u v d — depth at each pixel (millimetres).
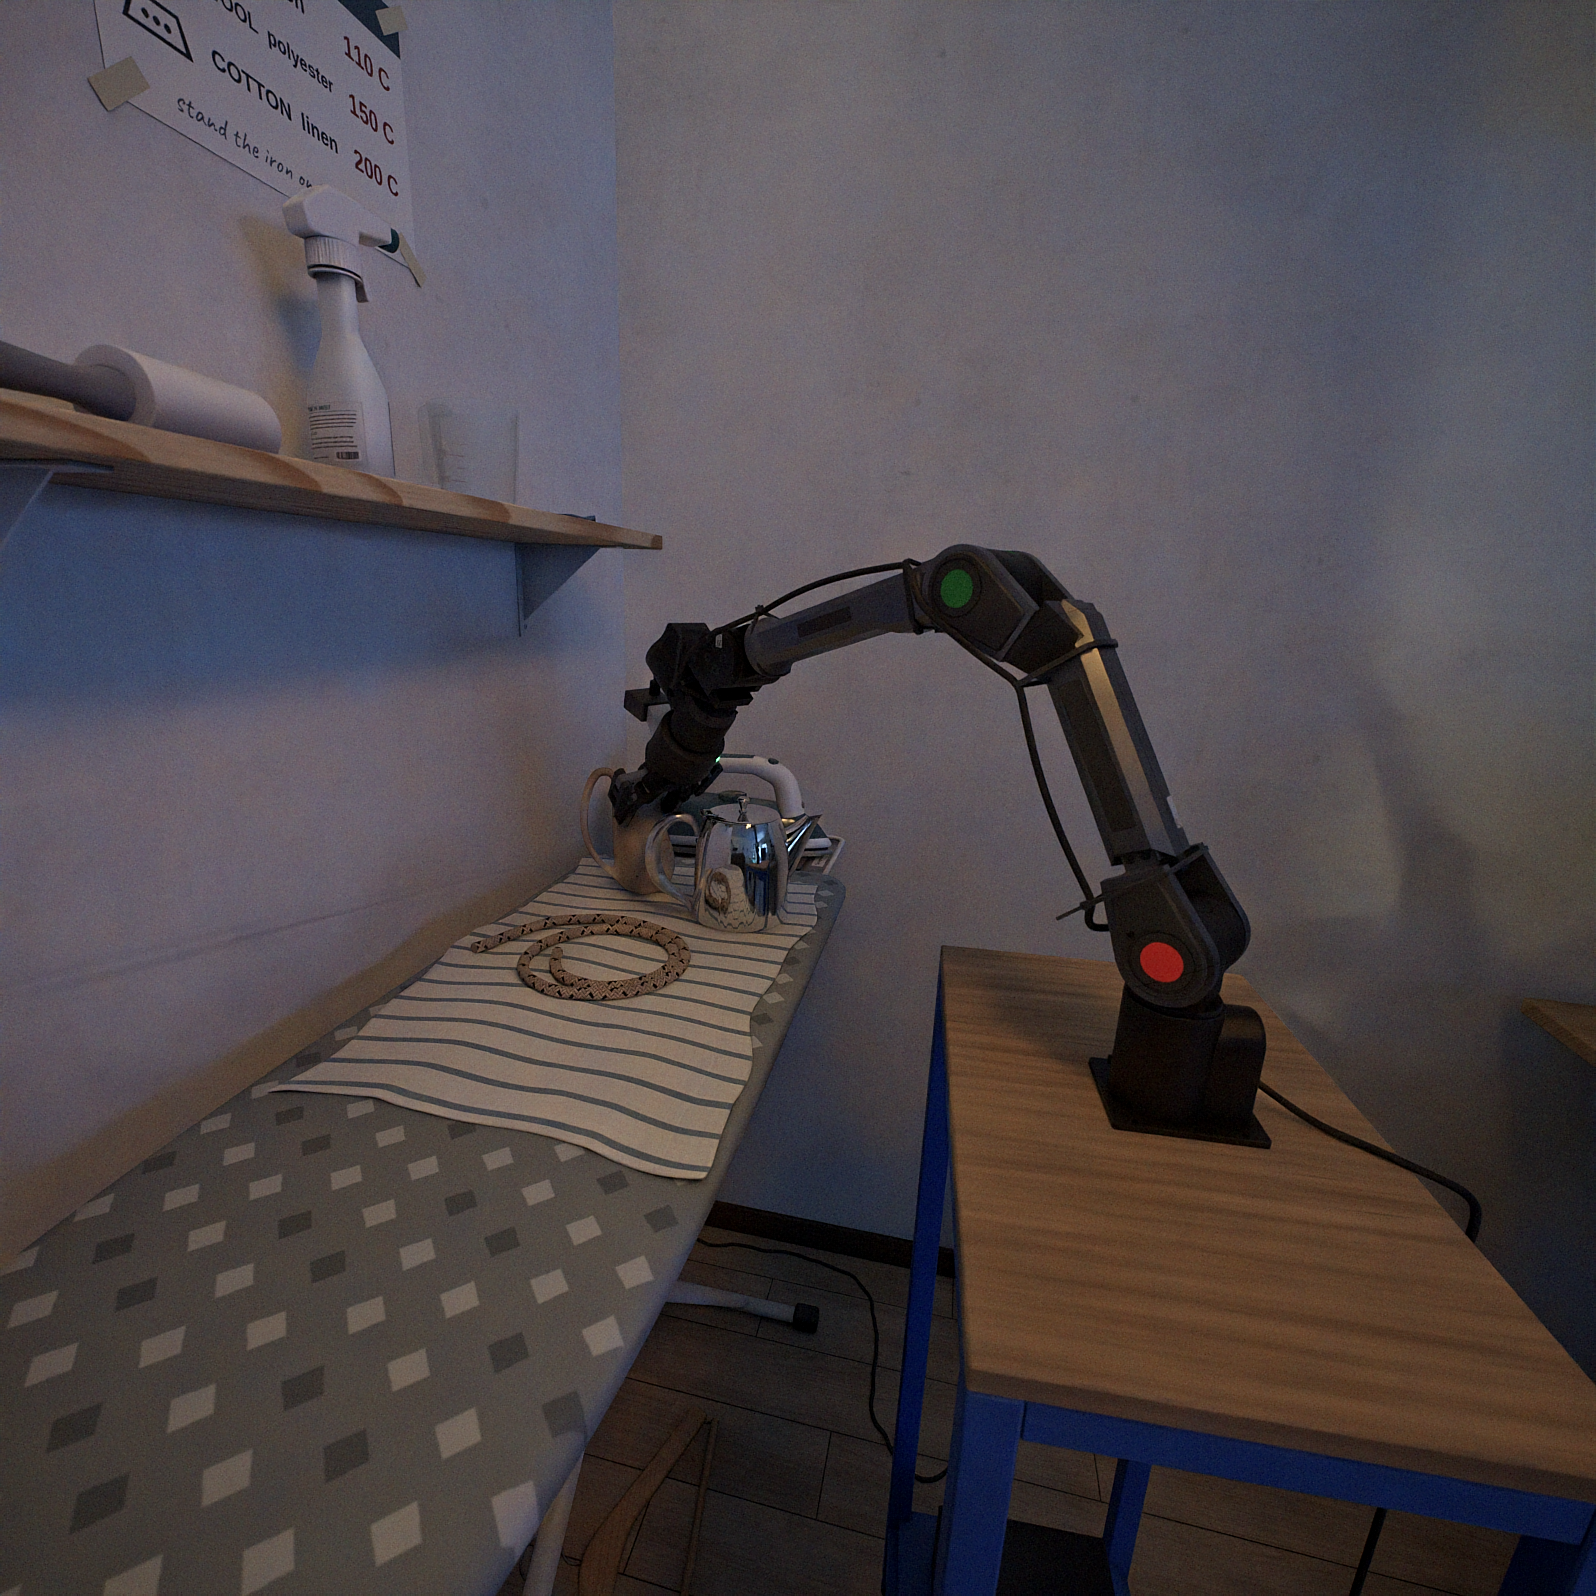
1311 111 967
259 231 616
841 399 1169
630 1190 504
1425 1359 371
